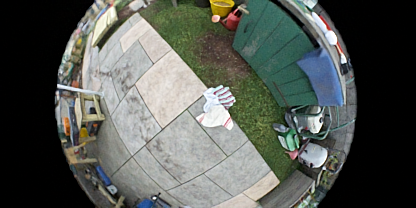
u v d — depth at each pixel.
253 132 0.852
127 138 0.859
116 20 0.785
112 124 0.869
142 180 0.827
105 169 0.828
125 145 0.854
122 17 0.991
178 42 0.907
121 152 0.849
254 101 0.847
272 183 0.804
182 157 0.846
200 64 0.890
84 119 0.472
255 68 0.807
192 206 0.801
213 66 0.875
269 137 0.846
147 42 0.914
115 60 0.917
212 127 0.857
